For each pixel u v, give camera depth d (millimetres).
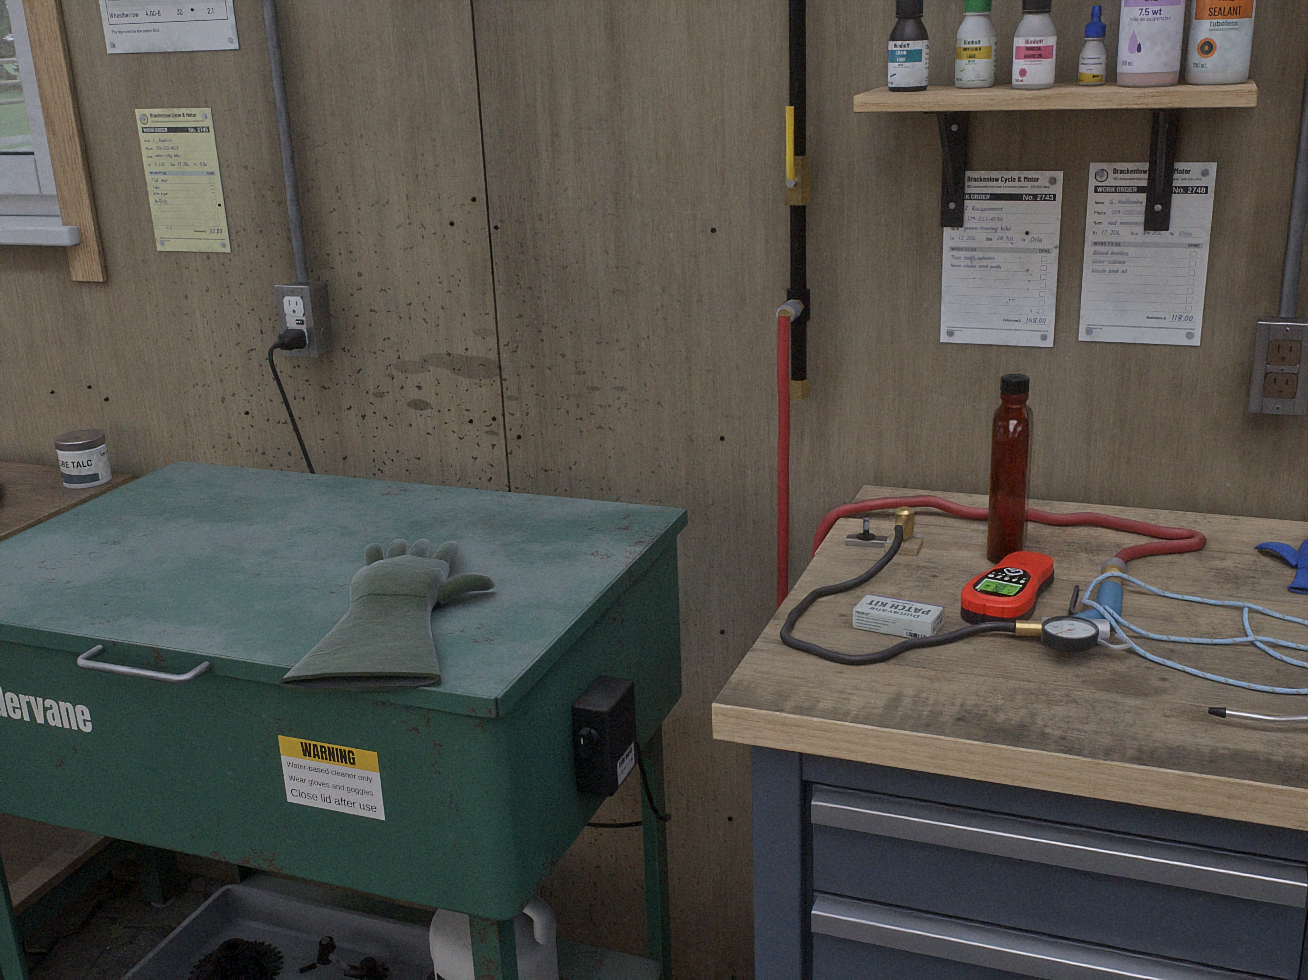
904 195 1721
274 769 1452
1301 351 1566
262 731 1441
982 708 1264
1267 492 1679
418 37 1888
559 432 2010
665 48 1769
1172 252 1627
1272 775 1137
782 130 1749
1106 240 1649
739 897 2165
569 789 1510
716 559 1984
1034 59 1501
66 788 1583
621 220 1868
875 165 1721
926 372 1784
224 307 2154
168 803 1529
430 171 1948
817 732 1261
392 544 1600
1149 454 1715
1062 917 1272
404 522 1772
